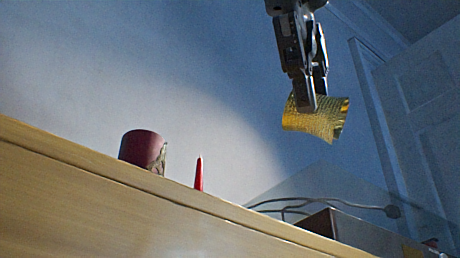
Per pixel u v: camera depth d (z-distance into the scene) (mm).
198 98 1092
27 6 863
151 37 1088
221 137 1075
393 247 564
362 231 535
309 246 374
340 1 2407
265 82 1361
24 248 208
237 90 1230
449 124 1632
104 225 245
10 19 817
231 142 1092
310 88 430
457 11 2659
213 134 1060
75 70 867
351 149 1536
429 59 1844
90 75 887
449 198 1506
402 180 1664
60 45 872
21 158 231
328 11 2163
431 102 1734
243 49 1374
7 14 818
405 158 1728
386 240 562
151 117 946
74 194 242
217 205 324
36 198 225
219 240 298
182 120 1010
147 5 1146
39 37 845
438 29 1855
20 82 764
